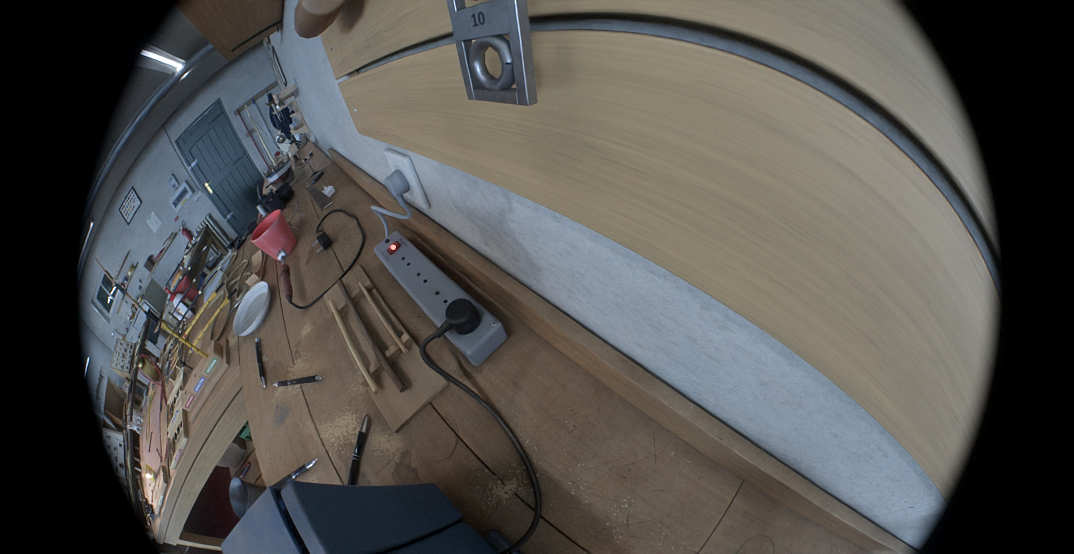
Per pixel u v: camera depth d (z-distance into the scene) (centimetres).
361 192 60.0
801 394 10.7
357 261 43.6
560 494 21.5
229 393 29.8
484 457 24.2
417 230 42.0
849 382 6.0
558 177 12.2
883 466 5.3
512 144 12.7
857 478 7.8
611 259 16.7
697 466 21.1
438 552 11.7
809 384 9.9
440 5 8.0
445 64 11.1
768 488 15.9
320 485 9.0
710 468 20.6
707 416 19.1
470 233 31.1
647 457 22.6
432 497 18.5
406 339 30.8
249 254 54.5
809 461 12.2
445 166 23.9
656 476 21.3
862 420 7.0
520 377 29.2
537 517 19.1
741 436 17.4
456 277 38.7
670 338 17.5
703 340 15.1
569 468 23.0
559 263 21.6
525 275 28.0
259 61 137.9
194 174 136.7
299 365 31.5
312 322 36.2
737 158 6.0
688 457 21.9
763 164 5.5
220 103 124.0
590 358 25.2
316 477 21.7
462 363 30.7
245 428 62.4
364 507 10.5
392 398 27.6
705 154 6.7
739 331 12.4
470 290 37.0
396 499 14.1
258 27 22.2
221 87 111.6
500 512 20.7
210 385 27.2
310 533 5.9
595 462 23.1
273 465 21.5
